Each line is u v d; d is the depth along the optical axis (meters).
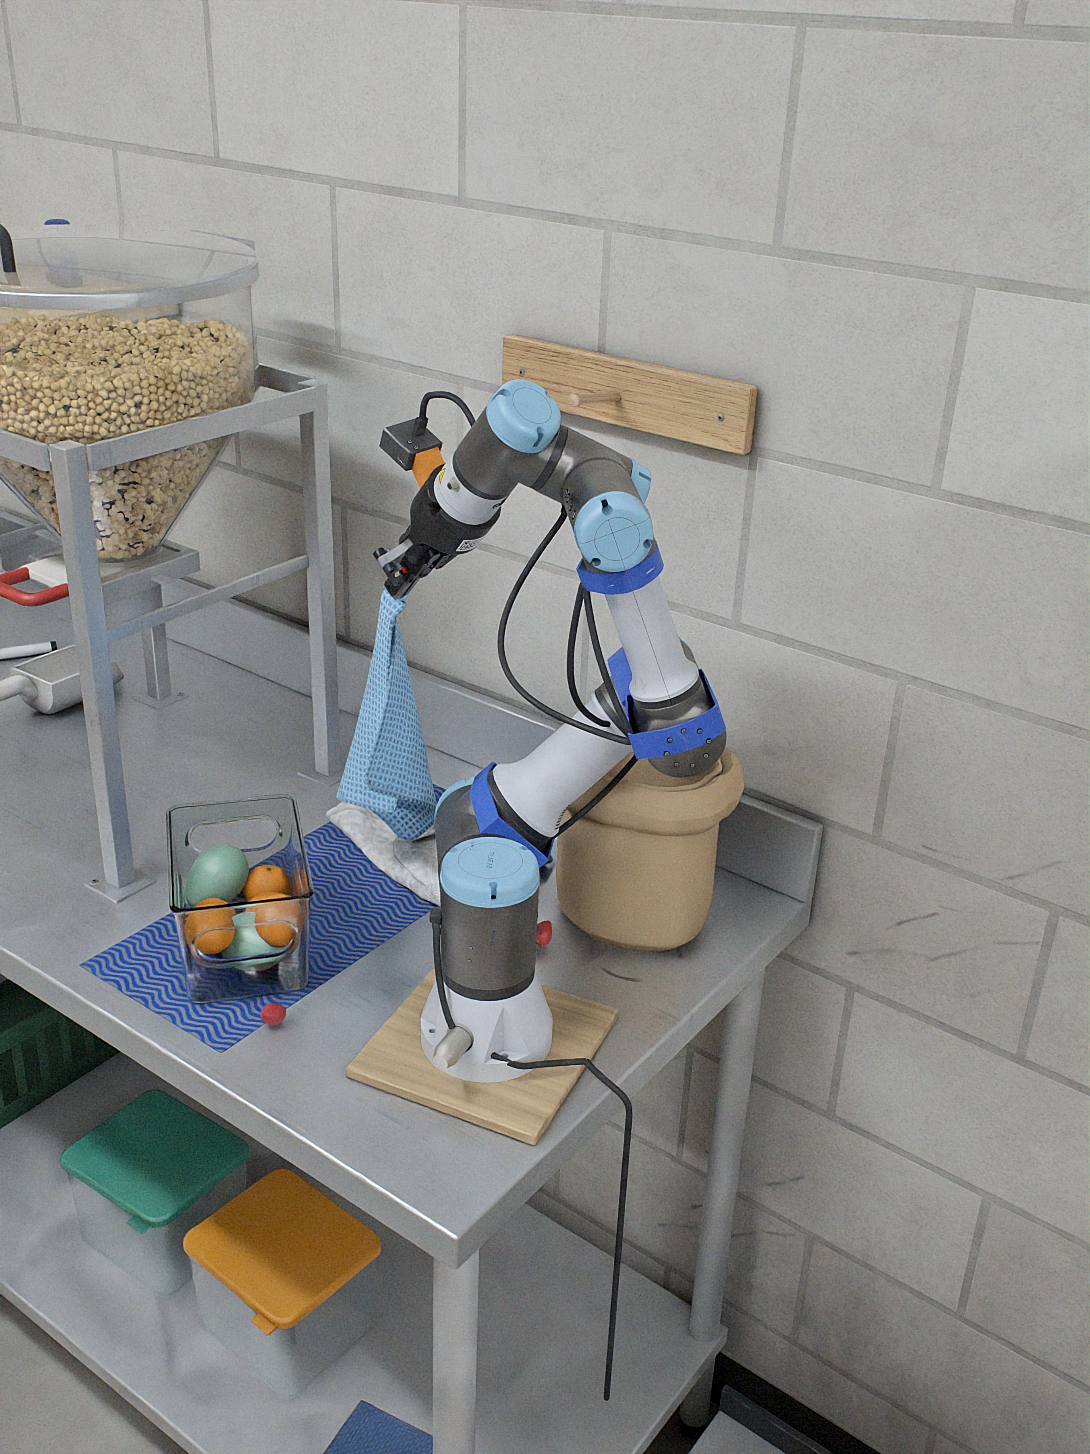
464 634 1.855
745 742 1.643
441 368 1.719
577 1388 1.879
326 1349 1.917
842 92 1.316
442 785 1.851
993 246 1.284
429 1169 1.264
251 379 1.575
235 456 2.002
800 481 1.481
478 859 1.308
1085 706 1.383
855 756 1.560
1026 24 1.206
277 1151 1.323
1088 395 1.279
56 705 1.952
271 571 1.679
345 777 1.568
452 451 1.755
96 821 1.745
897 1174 1.736
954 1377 1.798
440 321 1.694
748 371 1.473
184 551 1.700
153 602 1.701
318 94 1.685
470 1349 1.343
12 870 1.647
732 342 1.472
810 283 1.399
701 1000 1.485
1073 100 1.205
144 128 1.879
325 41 1.651
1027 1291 1.680
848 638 1.513
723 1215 1.840
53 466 1.399
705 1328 1.936
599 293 1.548
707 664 1.636
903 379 1.376
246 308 1.538
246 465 1.994
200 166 1.842
